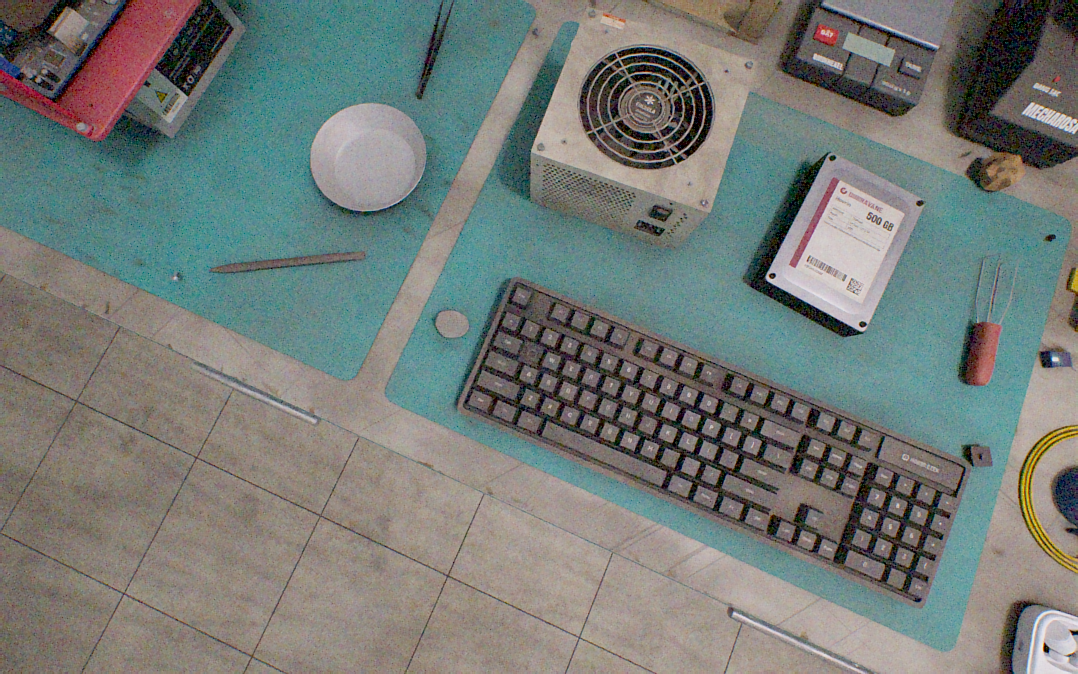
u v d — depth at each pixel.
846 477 0.363
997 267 0.399
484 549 1.182
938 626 0.371
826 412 0.377
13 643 1.138
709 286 0.410
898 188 0.398
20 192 0.416
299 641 1.146
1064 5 0.382
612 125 0.342
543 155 0.334
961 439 0.393
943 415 0.396
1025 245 0.419
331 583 1.166
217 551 1.174
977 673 0.368
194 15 0.392
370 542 1.181
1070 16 0.381
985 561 0.381
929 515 0.363
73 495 1.190
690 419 0.369
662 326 0.404
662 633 1.157
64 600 1.154
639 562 0.378
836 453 0.365
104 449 1.207
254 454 1.210
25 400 1.223
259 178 0.420
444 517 1.192
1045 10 0.386
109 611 1.151
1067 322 0.411
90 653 1.137
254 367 0.397
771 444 0.369
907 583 0.358
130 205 0.415
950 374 0.401
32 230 0.411
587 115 0.355
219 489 1.196
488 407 0.373
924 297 0.411
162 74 0.390
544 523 1.192
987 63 0.429
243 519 1.186
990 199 0.425
